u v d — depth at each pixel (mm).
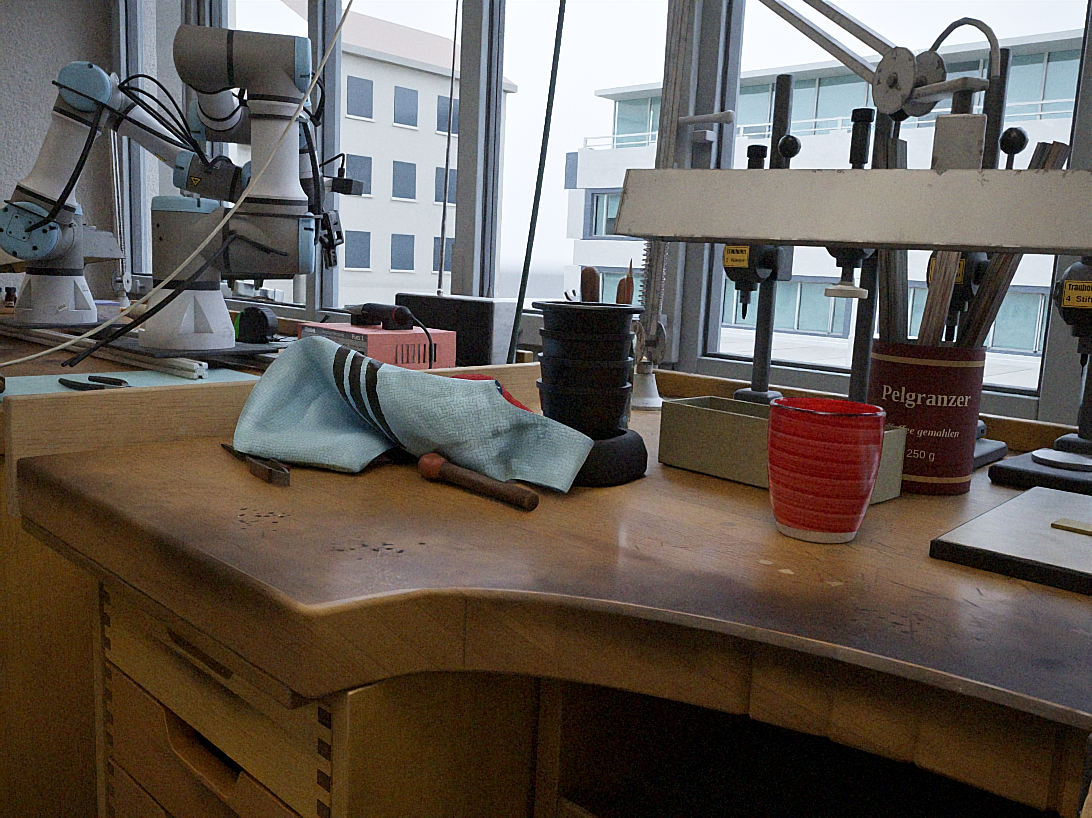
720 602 463
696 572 509
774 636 425
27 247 1421
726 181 654
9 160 2788
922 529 620
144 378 1136
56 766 983
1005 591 502
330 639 434
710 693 441
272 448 707
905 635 432
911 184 606
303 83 1244
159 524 550
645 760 601
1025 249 673
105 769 681
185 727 609
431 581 474
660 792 591
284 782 498
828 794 598
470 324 1378
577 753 546
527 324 1719
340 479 682
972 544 547
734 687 436
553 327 707
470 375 962
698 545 559
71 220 1479
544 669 466
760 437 710
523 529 576
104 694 673
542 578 487
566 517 608
